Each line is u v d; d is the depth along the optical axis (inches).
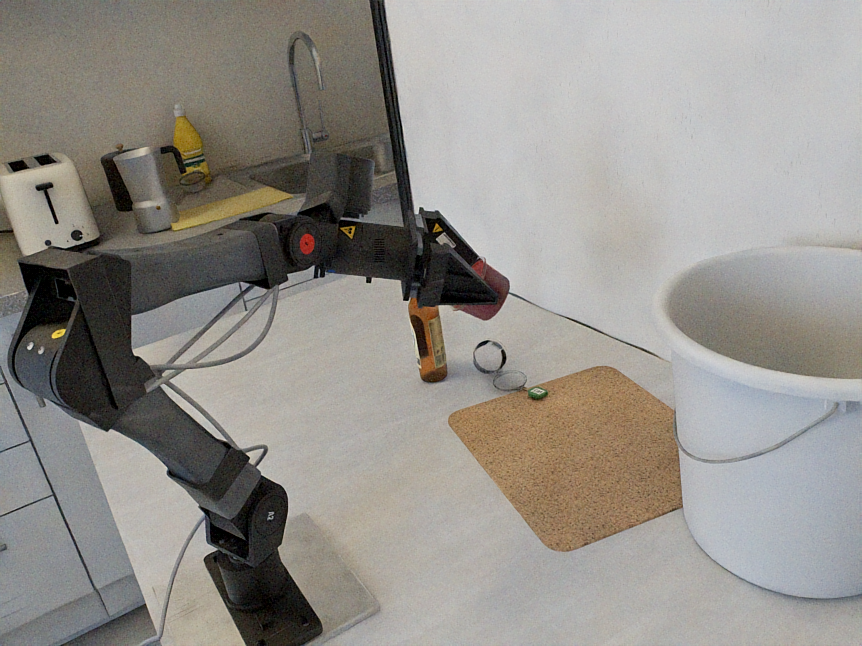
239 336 58.97
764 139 35.72
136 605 73.85
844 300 31.51
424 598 31.32
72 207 62.61
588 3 42.51
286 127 88.82
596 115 44.91
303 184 86.73
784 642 26.97
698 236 41.36
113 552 68.18
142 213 65.36
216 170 85.85
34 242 61.91
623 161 44.20
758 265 32.25
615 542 32.78
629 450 38.42
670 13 37.90
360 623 30.55
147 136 80.73
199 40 80.68
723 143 37.84
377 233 32.34
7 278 59.66
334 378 50.36
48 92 74.46
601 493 35.65
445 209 63.90
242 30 82.79
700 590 29.69
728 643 27.27
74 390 22.33
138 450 45.30
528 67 48.49
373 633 29.98
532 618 29.58
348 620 30.29
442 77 57.40
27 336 23.24
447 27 54.75
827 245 34.85
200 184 80.38
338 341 55.62
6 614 64.47
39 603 65.79
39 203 61.17
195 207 71.60
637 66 41.01
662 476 36.17
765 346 33.60
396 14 60.15
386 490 38.41
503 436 41.13
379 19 61.60
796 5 32.30
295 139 89.86
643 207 44.21
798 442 24.68
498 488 37.32
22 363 22.88
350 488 38.98
